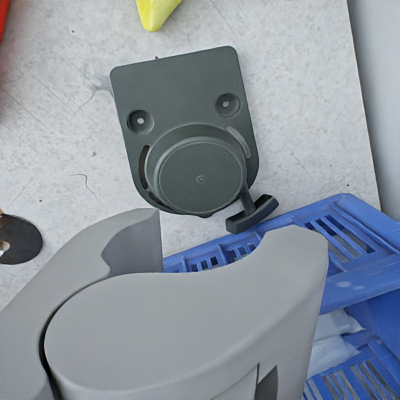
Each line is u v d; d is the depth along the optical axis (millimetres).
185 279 99
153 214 163
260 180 343
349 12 309
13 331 80
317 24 281
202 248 348
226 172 288
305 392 485
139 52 274
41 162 306
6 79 271
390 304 364
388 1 260
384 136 344
